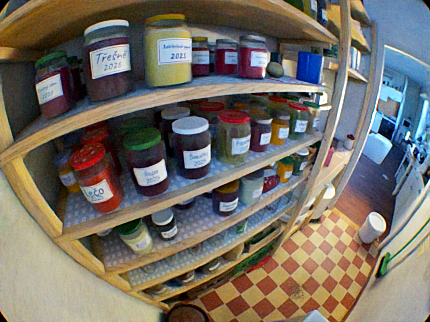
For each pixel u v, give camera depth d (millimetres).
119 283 431
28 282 76
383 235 1205
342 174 1462
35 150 249
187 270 615
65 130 176
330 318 680
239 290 1069
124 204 340
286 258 1285
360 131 1178
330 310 747
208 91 284
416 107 2359
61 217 276
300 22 329
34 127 172
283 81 408
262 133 481
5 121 100
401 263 465
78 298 193
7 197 109
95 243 450
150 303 671
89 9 151
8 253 63
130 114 531
